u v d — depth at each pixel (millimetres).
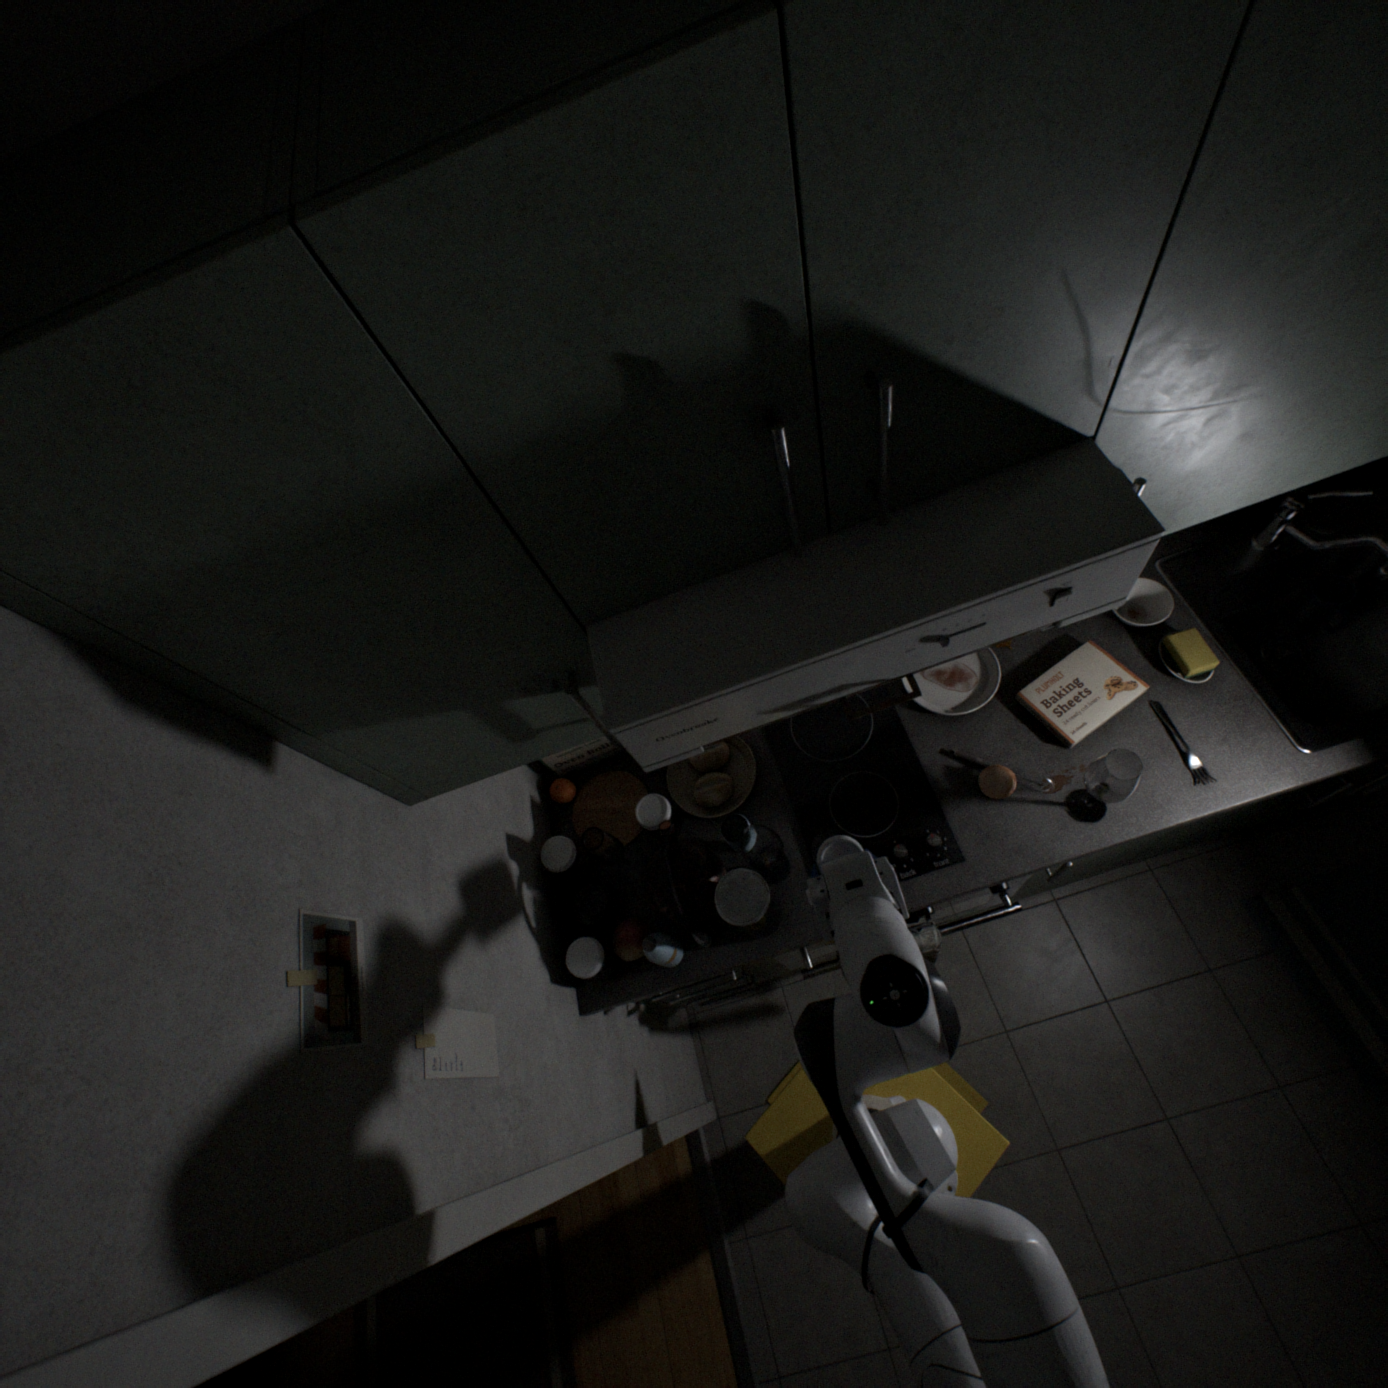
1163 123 467
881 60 395
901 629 688
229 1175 576
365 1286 646
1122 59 427
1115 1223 1734
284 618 643
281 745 812
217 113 491
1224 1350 1595
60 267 435
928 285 524
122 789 600
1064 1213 1765
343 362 460
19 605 556
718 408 569
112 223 447
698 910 1305
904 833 1377
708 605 747
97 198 474
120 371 430
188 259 400
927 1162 890
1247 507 1513
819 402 592
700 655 721
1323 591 1522
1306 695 1471
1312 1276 1613
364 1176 714
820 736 1510
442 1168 834
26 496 482
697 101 389
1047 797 1348
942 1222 648
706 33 369
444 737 893
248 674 695
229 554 567
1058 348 609
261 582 600
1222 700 1350
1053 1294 601
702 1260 1902
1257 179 520
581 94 373
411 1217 740
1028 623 750
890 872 880
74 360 418
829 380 574
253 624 639
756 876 1225
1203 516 917
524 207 411
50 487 481
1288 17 431
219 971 632
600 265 450
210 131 478
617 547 678
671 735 754
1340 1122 1717
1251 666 1362
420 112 407
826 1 367
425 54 446
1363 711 1432
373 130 412
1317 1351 1560
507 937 1196
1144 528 664
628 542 676
